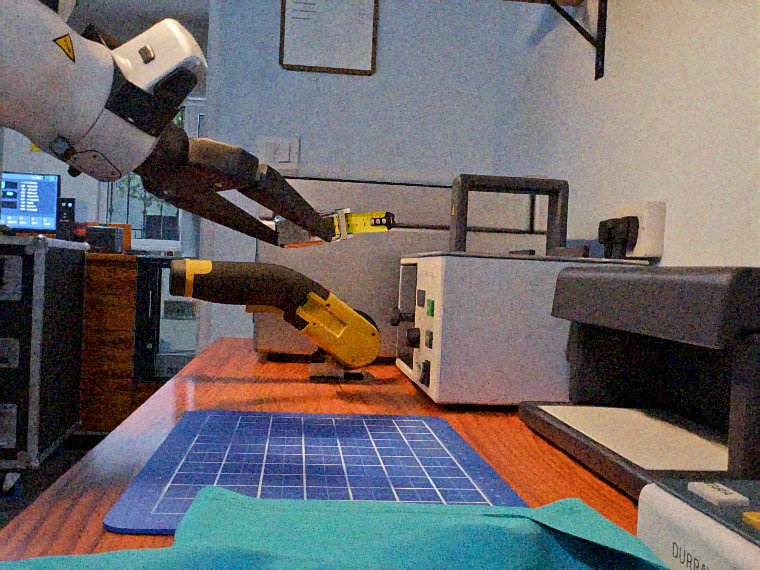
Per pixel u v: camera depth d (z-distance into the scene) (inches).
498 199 41.25
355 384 34.02
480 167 74.91
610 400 25.99
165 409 26.25
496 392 28.18
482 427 25.69
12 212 154.78
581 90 51.96
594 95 49.59
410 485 17.86
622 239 40.04
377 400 30.08
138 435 22.18
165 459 19.18
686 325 17.26
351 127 73.46
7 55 18.77
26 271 110.02
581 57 52.23
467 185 32.68
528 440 23.98
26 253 109.96
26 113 19.90
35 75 19.35
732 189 33.26
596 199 48.48
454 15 74.24
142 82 21.33
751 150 31.98
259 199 25.36
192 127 217.87
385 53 73.62
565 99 55.06
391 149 73.93
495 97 74.88
